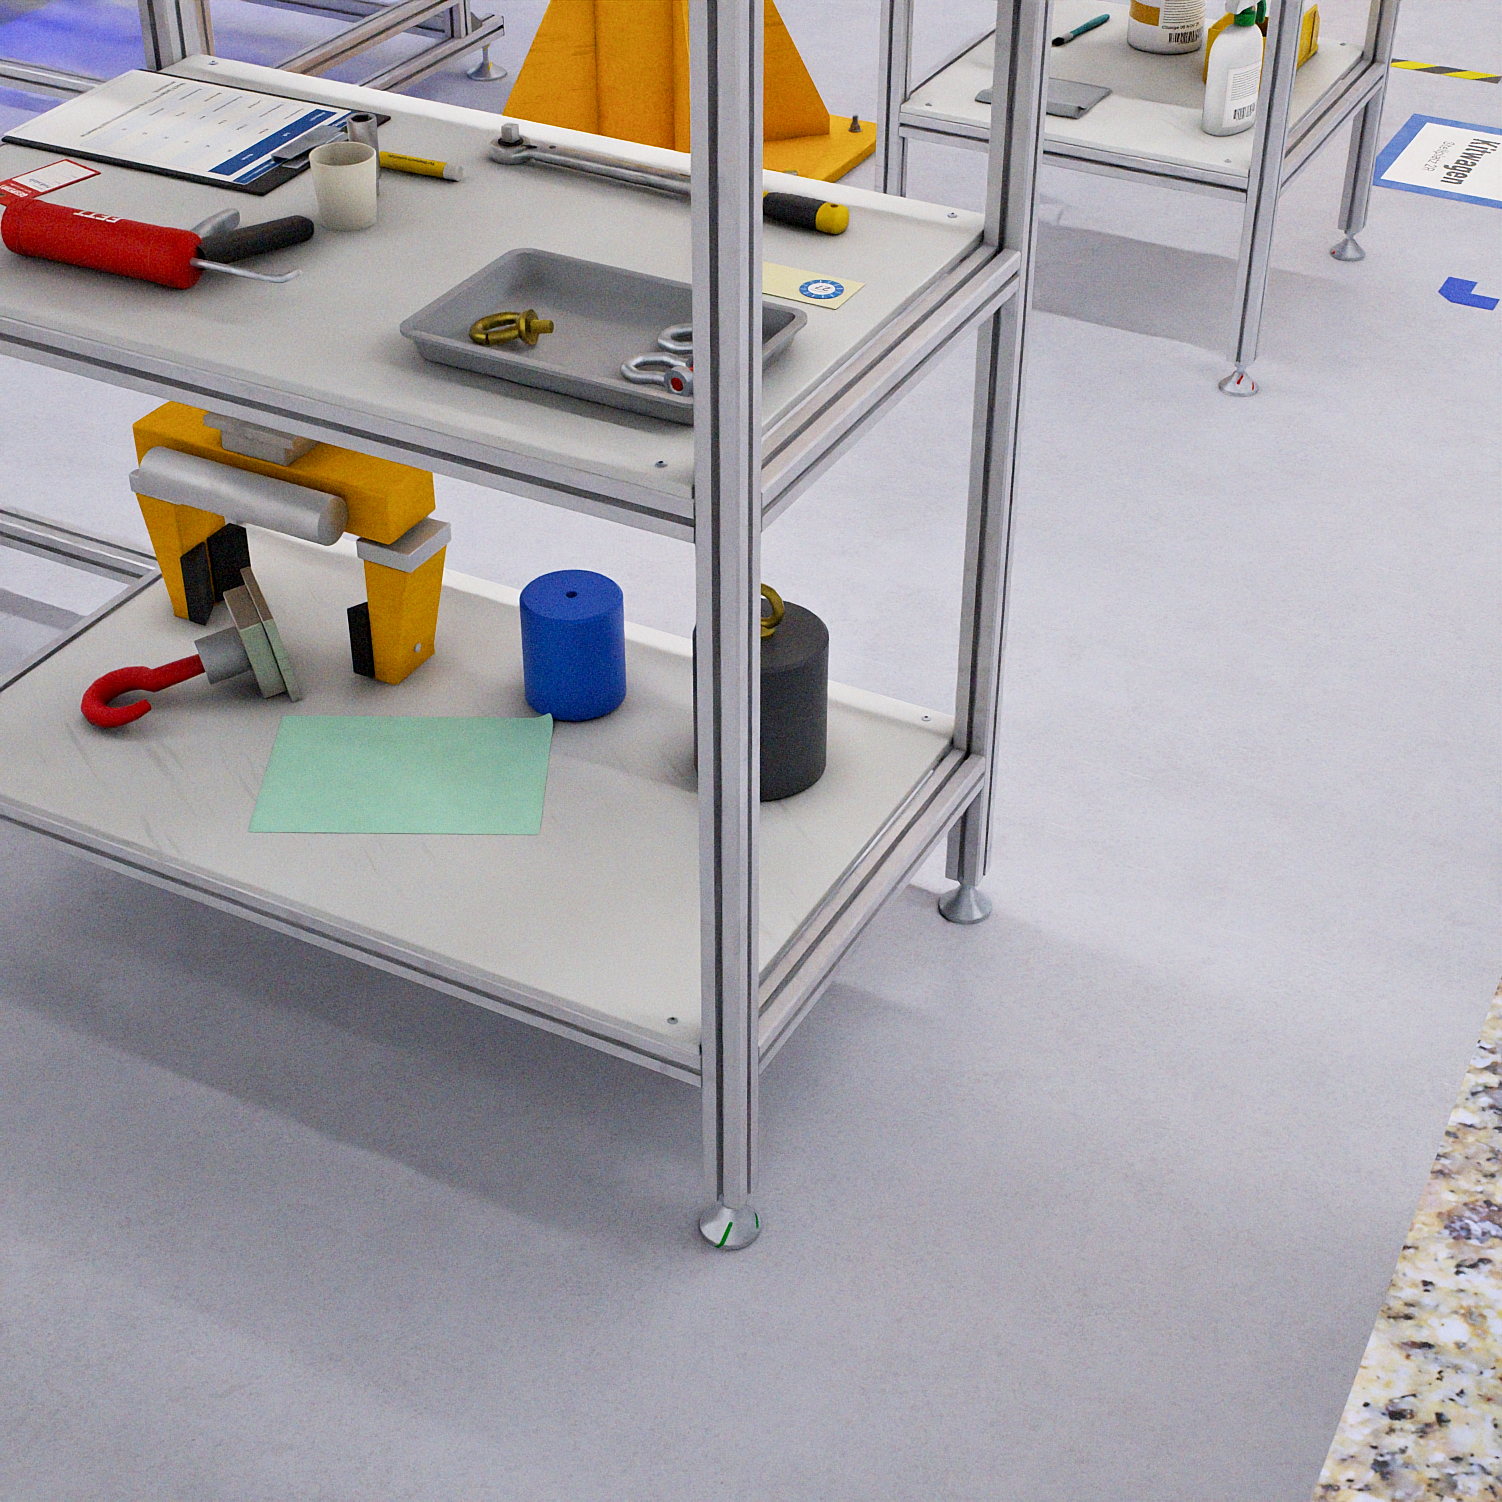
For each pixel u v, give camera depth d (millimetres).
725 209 1765
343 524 2615
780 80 4573
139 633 2818
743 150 1742
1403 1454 1127
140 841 2497
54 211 2224
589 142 2497
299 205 2363
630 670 2757
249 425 2621
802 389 2050
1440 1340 1182
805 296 2195
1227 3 3660
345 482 2600
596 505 1968
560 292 2196
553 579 2666
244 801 2553
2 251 2274
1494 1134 1297
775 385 2054
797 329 2077
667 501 1931
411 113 2562
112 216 2217
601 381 1994
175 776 2589
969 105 3859
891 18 3804
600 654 2632
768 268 2244
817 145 4616
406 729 2660
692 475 1927
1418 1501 1105
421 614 2711
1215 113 3733
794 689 2482
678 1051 2262
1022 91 2224
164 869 2495
